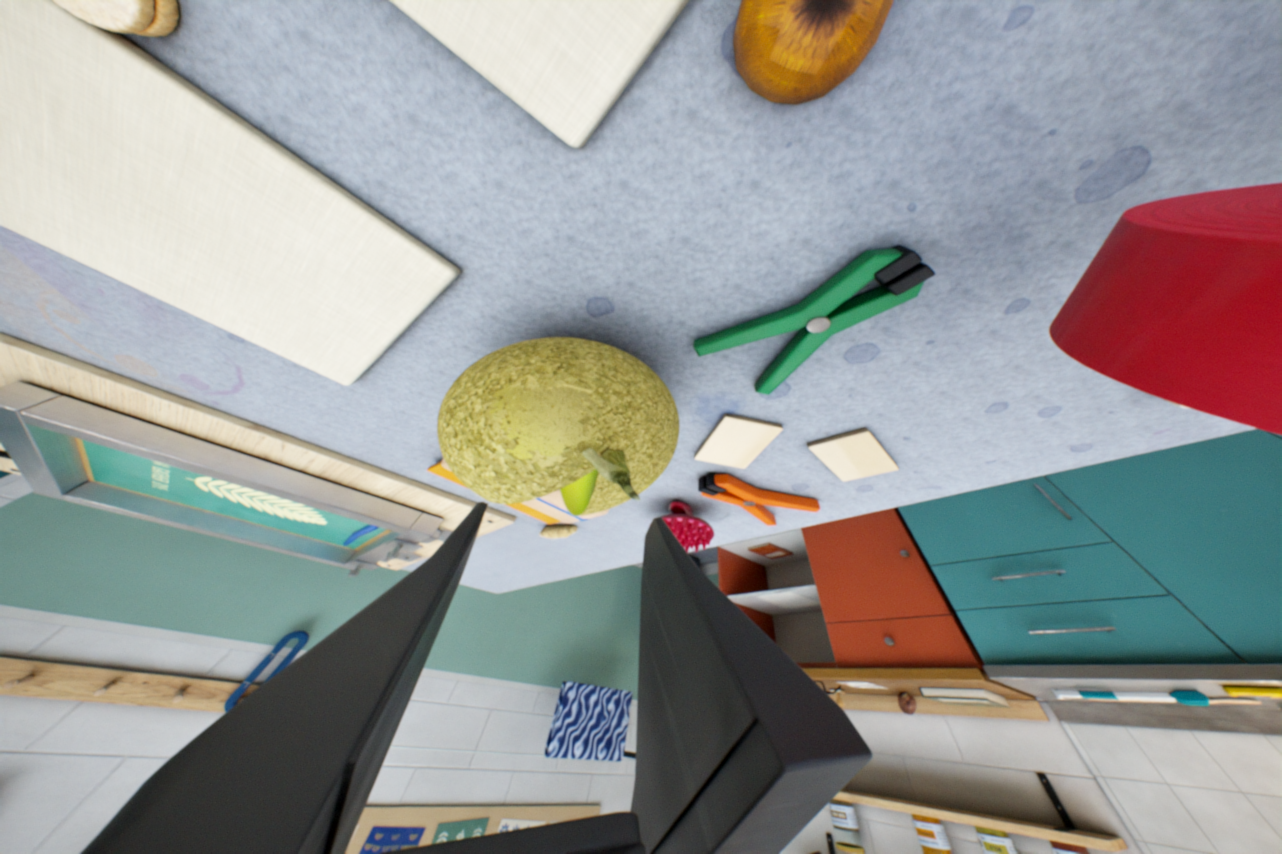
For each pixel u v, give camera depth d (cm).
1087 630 106.0
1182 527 110.7
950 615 135.2
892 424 31.8
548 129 17.9
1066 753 126.5
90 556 128.0
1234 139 16.0
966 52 14.7
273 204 20.8
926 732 151.0
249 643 138.7
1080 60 14.6
